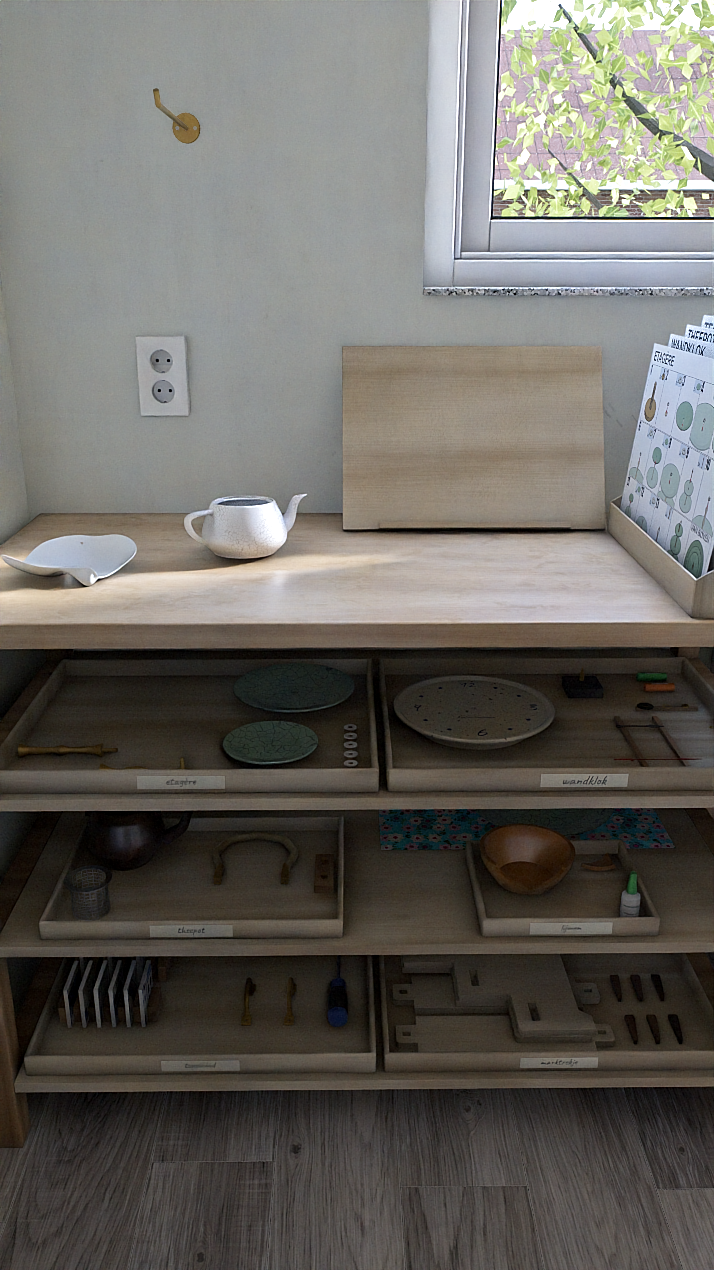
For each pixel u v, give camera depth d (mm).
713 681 1769
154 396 1744
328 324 1720
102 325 1716
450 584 1425
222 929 1474
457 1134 1624
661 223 1749
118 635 1275
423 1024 1646
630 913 1502
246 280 1694
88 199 1647
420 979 1749
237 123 1611
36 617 1291
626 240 1758
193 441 1786
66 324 1715
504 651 1904
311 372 1747
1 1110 1569
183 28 1564
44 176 1634
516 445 1711
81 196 1645
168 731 1566
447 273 1745
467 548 1603
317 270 1689
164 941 1476
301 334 1725
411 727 1515
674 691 1713
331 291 1701
